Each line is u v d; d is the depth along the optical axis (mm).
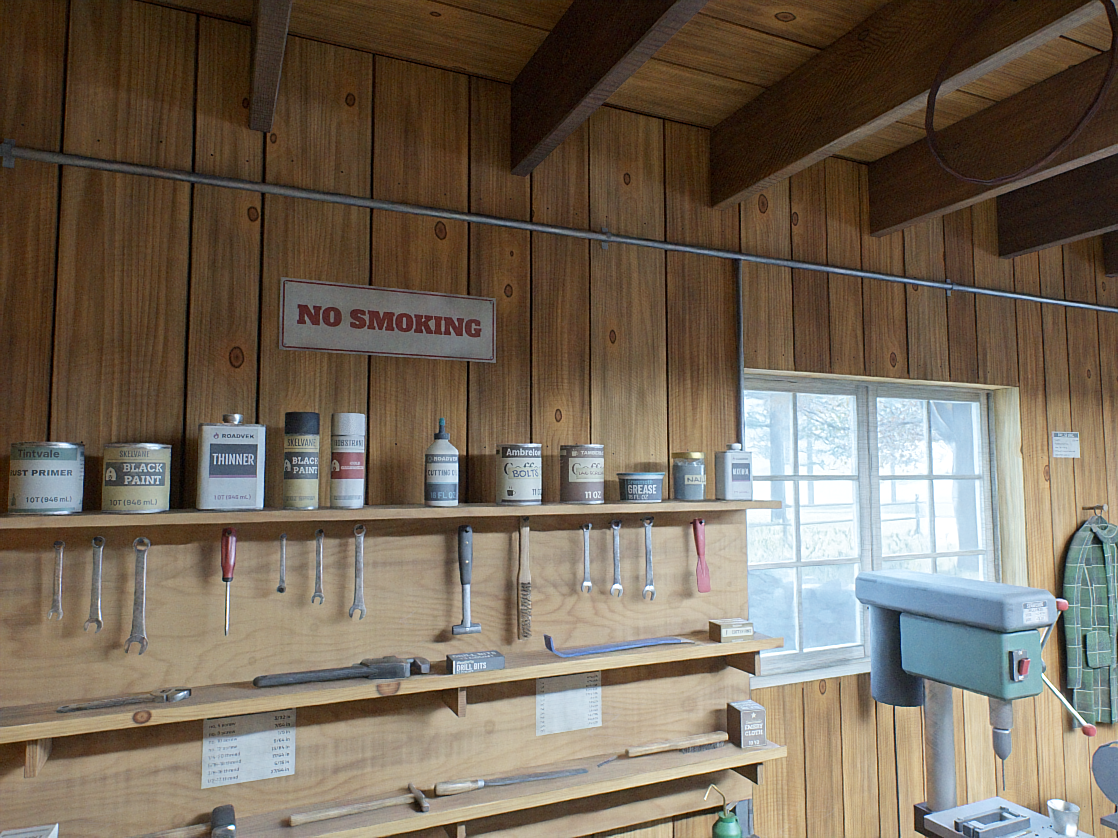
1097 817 2639
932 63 1468
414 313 1754
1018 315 2650
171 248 1554
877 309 2370
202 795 1440
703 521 1886
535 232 1898
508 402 1837
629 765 1716
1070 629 2549
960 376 2506
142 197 1538
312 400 1648
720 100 1981
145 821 1399
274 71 1397
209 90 1605
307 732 1525
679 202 2086
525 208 1891
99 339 1490
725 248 2141
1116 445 2832
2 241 1435
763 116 1927
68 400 1461
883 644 2117
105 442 1482
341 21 1632
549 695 1744
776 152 1878
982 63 1375
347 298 1693
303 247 1663
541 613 1751
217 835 1334
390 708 1595
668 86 1909
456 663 1519
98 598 1360
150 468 1354
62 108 1494
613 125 2015
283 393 1624
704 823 1983
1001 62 1371
